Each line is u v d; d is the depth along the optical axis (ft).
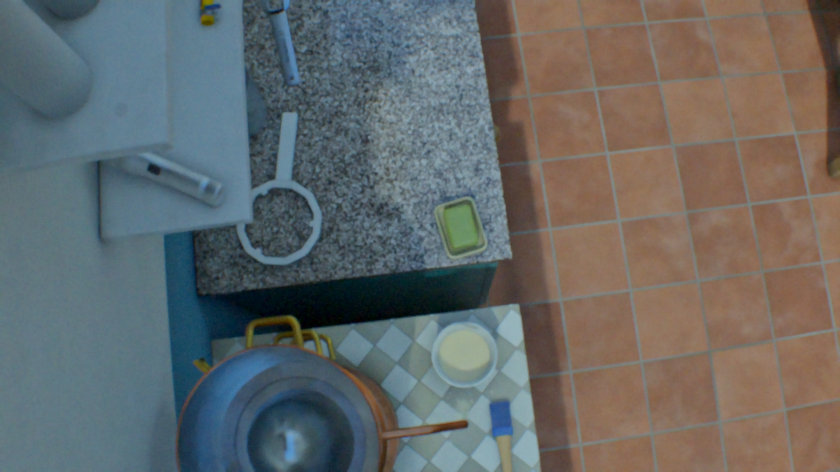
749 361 7.044
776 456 6.862
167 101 2.235
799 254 7.237
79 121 2.213
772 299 7.156
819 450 6.862
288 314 6.010
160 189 3.189
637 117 7.528
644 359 7.068
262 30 4.747
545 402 7.006
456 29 4.726
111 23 2.275
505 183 7.413
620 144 7.476
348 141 4.593
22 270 2.469
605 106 7.554
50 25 2.280
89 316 2.965
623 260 7.252
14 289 2.399
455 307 6.867
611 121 7.523
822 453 6.855
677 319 7.135
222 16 3.343
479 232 4.461
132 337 3.389
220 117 3.248
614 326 7.132
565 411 6.987
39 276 2.587
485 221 4.487
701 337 7.098
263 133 4.611
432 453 4.456
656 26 7.722
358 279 4.812
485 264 4.846
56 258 2.738
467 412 4.501
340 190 4.535
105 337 3.094
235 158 3.210
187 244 4.385
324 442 3.344
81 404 2.778
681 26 7.720
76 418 2.717
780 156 7.435
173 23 3.342
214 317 4.746
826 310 7.125
